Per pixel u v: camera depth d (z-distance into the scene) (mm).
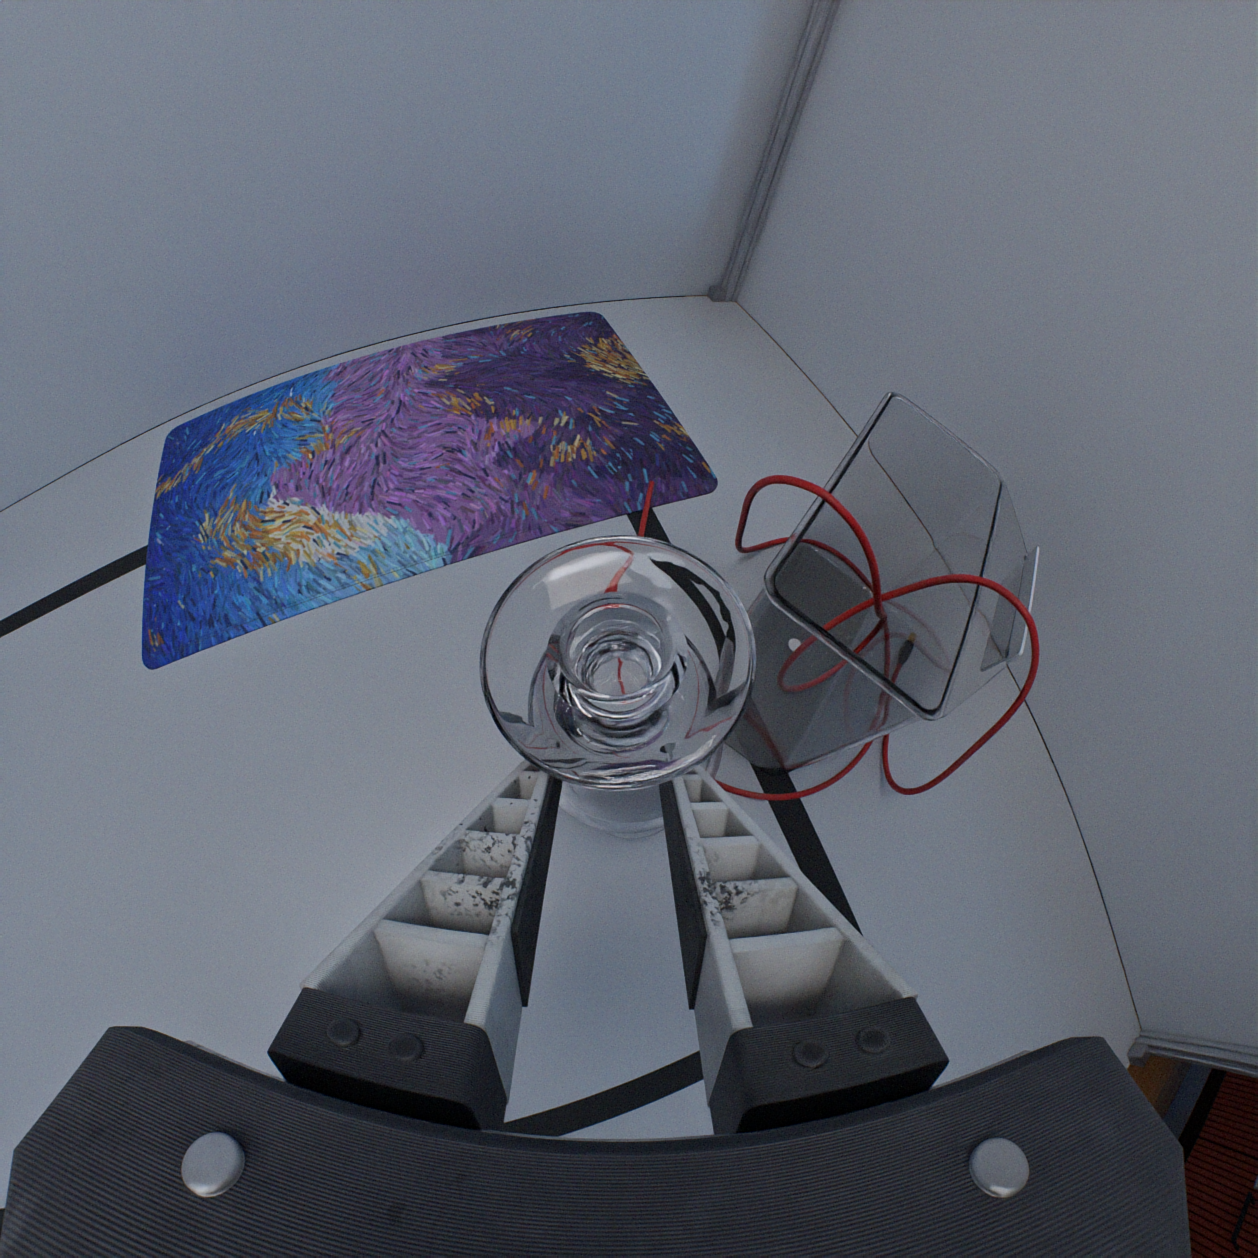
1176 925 251
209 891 251
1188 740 253
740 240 563
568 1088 242
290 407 446
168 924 229
